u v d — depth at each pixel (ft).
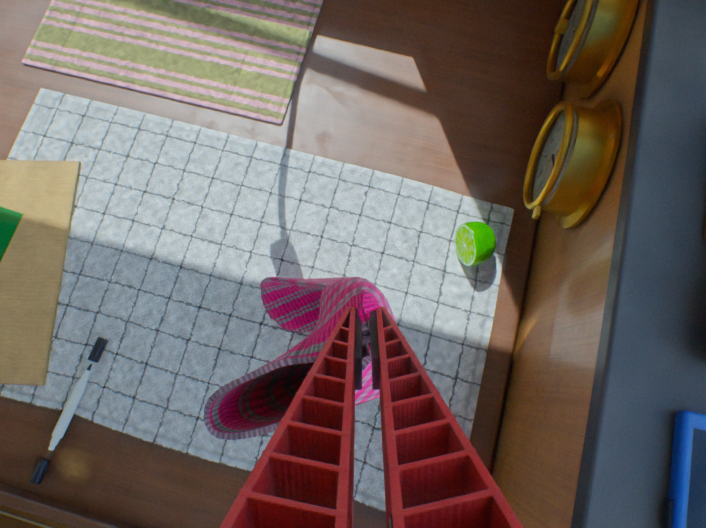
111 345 1.837
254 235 1.937
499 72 2.124
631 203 1.222
